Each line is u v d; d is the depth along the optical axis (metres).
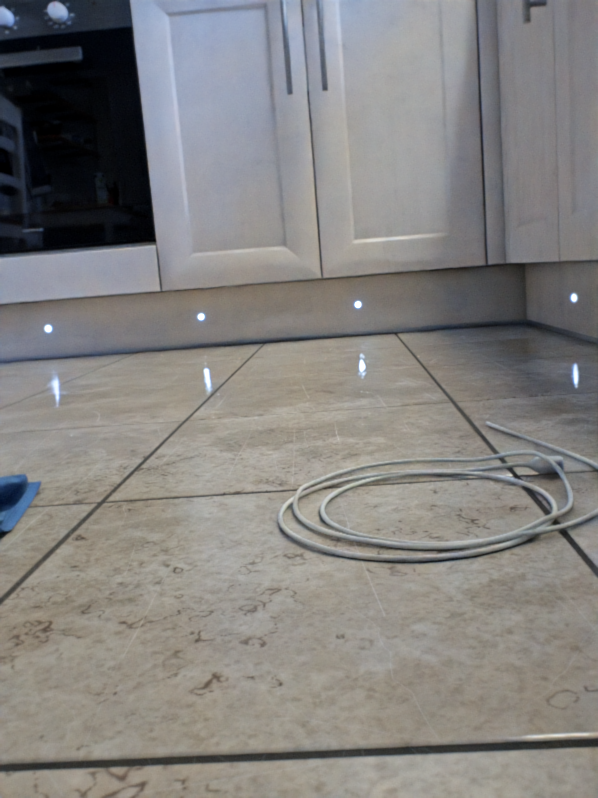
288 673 0.321
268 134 1.783
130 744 0.280
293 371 1.307
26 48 1.771
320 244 1.814
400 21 1.728
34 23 1.765
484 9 1.710
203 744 0.277
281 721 0.287
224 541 0.489
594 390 0.907
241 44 1.753
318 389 1.085
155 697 0.311
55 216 1.832
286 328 1.906
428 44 1.734
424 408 0.881
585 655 0.316
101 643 0.362
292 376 1.249
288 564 0.441
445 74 1.737
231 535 0.499
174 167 1.800
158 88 1.772
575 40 1.206
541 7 1.360
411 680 0.308
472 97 1.743
